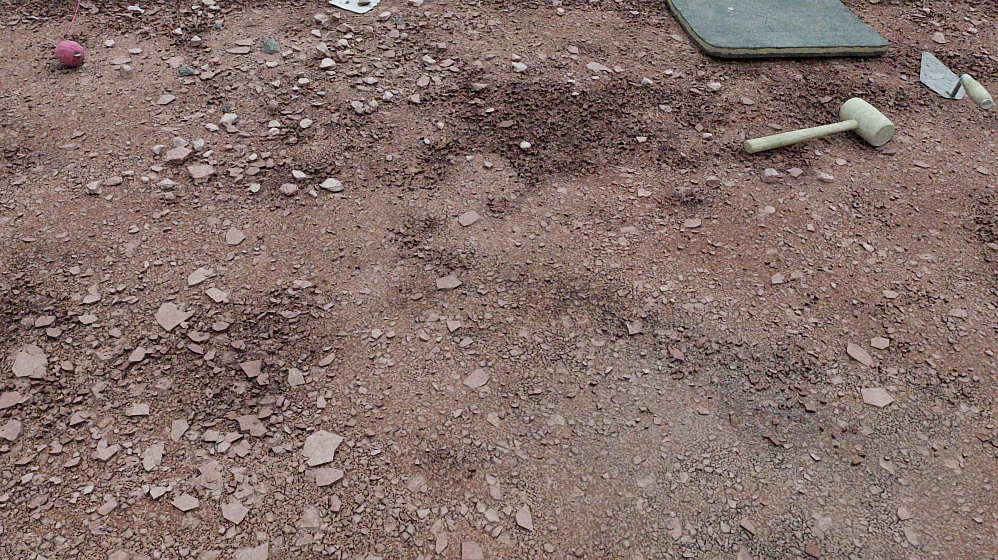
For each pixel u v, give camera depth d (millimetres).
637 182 1585
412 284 1326
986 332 1330
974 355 1289
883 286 1400
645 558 990
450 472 1063
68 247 1338
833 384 1221
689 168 1635
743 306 1338
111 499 996
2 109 1627
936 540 1033
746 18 2127
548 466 1080
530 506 1033
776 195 1584
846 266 1430
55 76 1739
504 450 1094
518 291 1330
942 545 1028
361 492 1033
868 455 1129
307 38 1944
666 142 1704
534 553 984
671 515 1036
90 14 1972
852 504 1066
